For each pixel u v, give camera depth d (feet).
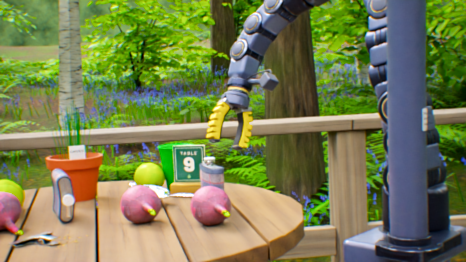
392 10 3.237
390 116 3.311
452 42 30.876
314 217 14.947
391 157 3.331
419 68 3.239
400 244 3.333
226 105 4.312
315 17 33.057
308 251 7.160
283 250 3.935
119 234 4.104
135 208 4.244
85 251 3.777
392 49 3.258
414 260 3.272
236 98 4.311
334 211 7.214
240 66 4.367
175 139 6.658
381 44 3.687
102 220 4.479
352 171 7.062
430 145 3.629
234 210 4.601
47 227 4.363
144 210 4.236
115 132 6.559
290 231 4.030
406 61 3.228
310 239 7.150
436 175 3.665
